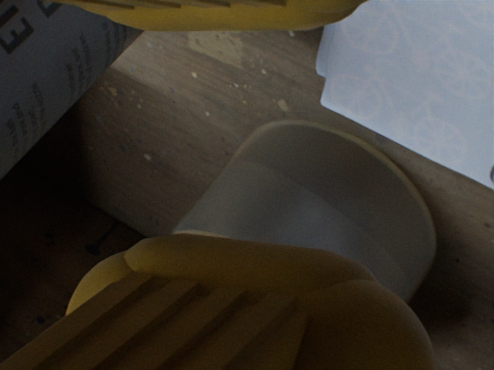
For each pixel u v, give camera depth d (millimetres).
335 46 347
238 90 424
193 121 458
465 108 335
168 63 438
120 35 314
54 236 555
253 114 429
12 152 289
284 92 408
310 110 407
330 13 85
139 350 85
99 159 529
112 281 98
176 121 465
